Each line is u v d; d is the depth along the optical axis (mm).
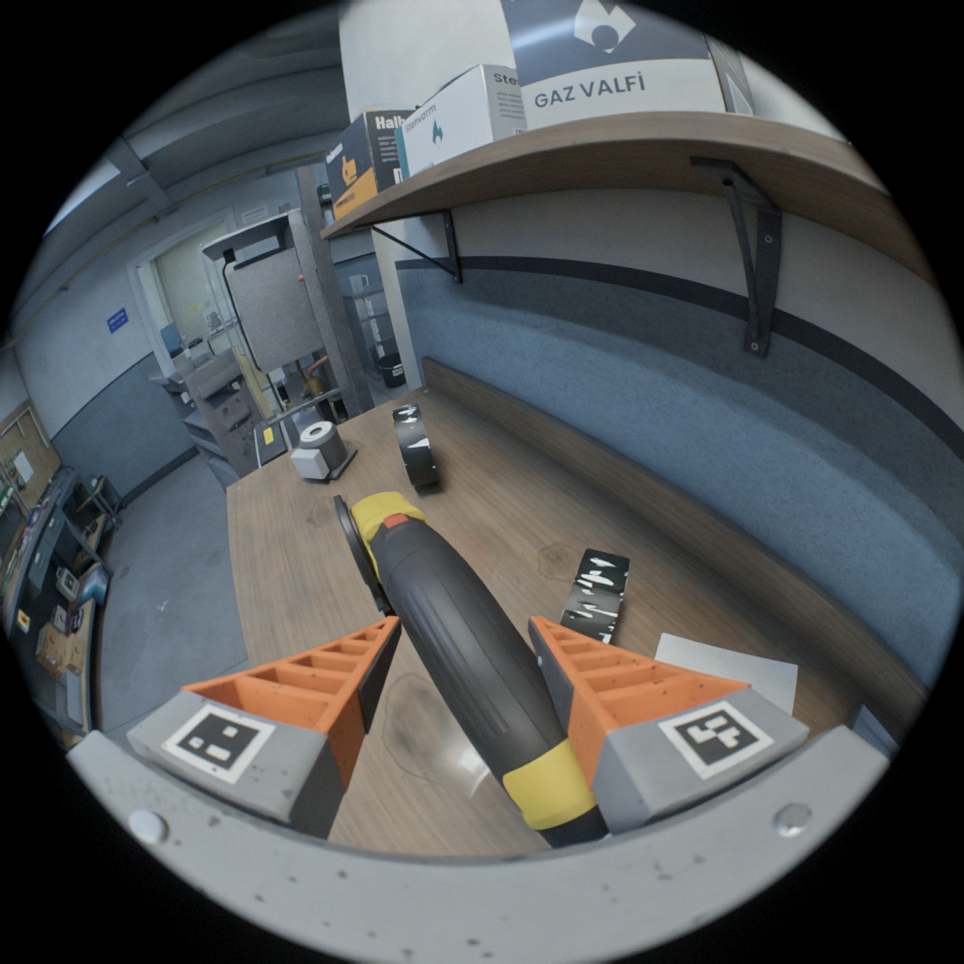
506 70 135
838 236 108
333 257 2720
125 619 1298
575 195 307
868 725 127
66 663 653
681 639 337
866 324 127
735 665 291
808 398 216
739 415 298
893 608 152
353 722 62
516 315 521
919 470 113
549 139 116
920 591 113
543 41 81
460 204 425
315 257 674
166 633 1262
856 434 179
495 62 208
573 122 99
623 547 454
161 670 1079
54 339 1039
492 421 723
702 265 246
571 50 80
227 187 1644
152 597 1452
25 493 854
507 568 458
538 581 436
